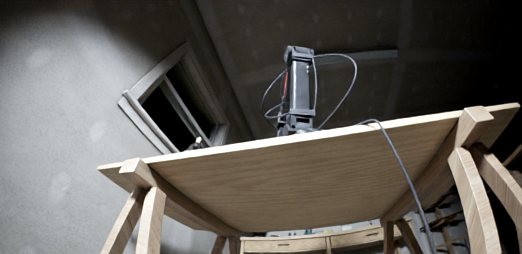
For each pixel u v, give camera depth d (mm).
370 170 393
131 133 778
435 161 341
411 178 431
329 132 314
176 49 1202
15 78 221
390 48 1581
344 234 1585
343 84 2289
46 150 349
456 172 245
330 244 1647
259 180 435
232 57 2074
